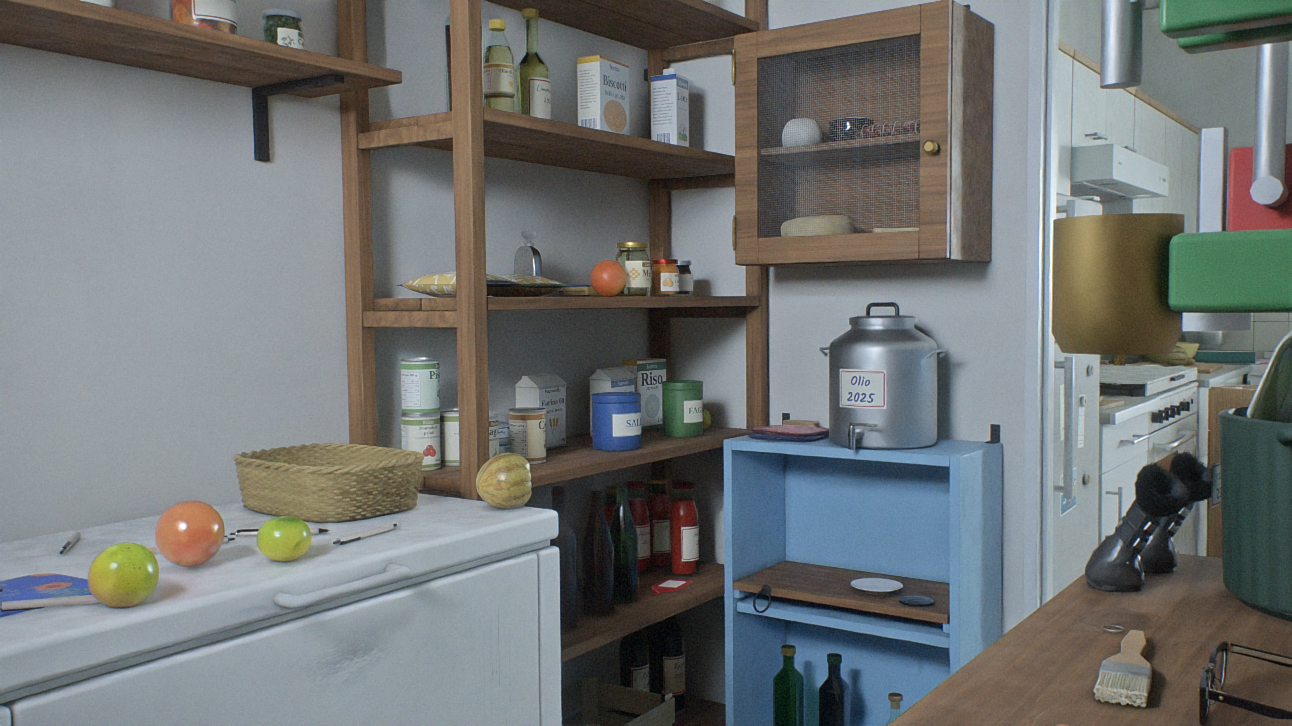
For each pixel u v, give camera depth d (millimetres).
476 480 1869
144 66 1868
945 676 2686
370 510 1792
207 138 1986
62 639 1195
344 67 1911
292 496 1784
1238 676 1023
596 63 2506
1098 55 5377
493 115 2056
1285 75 566
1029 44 2517
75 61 1797
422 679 1615
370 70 1957
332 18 2201
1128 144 4483
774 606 2672
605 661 2973
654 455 2505
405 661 1587
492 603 1731
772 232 2767
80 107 1804
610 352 2959
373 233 2295
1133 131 4545
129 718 1257
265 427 2095
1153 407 3618
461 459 2060
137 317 1888
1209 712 935
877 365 2470
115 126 1851
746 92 2611
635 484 2865
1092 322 443
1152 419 3780
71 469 1805
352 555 1539
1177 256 428
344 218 2207
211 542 1462
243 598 1370
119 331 1863
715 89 2984
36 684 1187
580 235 2845
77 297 1806
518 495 1844
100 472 1843
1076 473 2992
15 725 1161
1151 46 6082
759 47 2586
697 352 3058
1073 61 3809
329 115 2199
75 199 1800
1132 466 3548
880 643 2776
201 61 1830
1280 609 1190
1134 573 1305
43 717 1181
